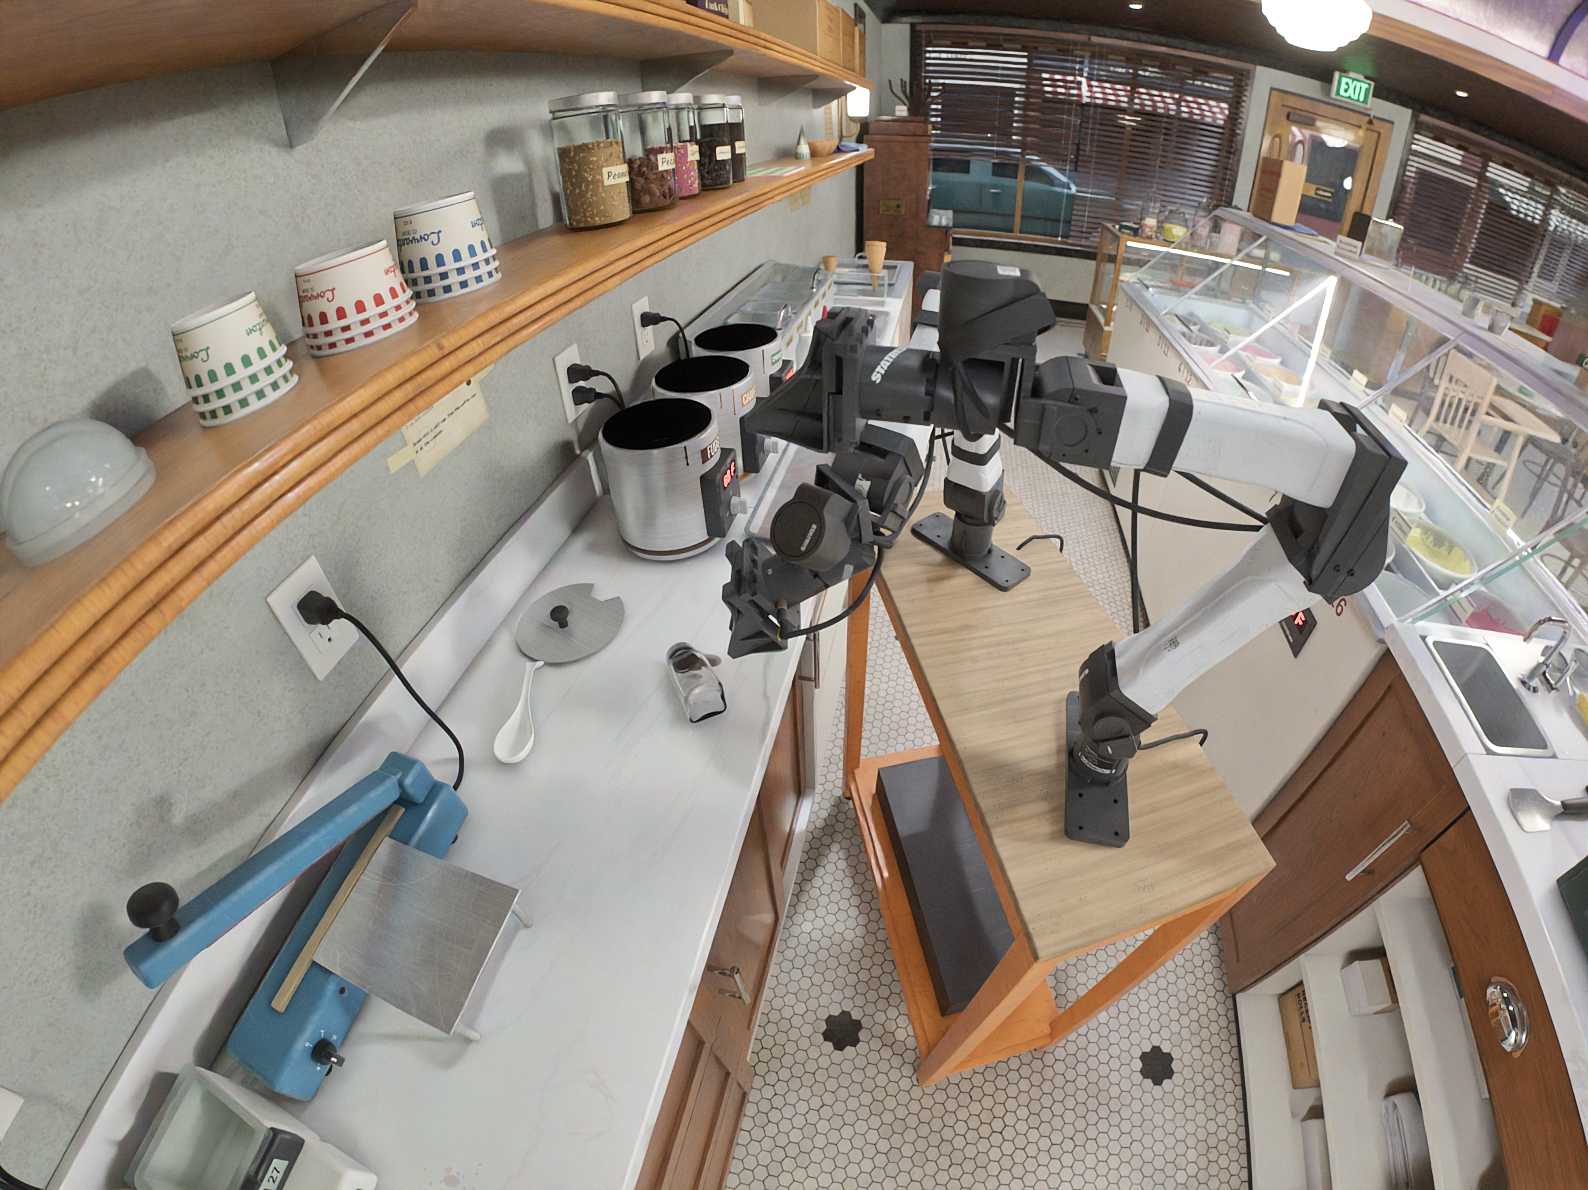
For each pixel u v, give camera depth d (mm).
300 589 523
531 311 489
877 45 3716
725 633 822
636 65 957
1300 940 877
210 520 245
